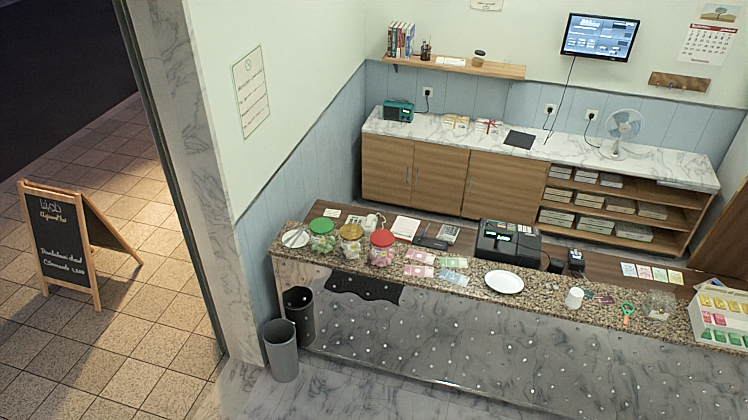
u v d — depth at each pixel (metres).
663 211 3.877
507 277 2.528
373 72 4.163
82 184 4.724
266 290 2.996
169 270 3.849
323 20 3.068
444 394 3.052
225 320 2.978
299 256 2.637
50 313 3.496
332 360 3.235
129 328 3.408
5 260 3.904
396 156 4.085
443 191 4.167
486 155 3.841
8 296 3.612
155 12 1.803
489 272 2.534
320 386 3.085
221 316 2.963
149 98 2.073
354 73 3.876
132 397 3.002
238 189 2.423
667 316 2.264
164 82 1.998
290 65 2.731
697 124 3.665
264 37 2.386
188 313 3.520
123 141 5.351
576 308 2.370
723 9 3.165
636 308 2.380
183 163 2.254
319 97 3.254
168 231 4.207
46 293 3.599
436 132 3.980
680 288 2.686
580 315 2.345
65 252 3.376
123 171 4.902
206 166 2.217
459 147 3.872
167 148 2.253
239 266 2.600
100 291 3.668
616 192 3.797
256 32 2.303
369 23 3.913
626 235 4.036
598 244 4.134
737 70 3.363
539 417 2.937
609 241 4.028
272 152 2.719
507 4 3.538
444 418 2.929
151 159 5.077
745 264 2.660
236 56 2.175
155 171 4.907
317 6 2.936
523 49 3.700
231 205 2.385
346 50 3.601
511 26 3.623
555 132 4.008
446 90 4.077
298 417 2.923
